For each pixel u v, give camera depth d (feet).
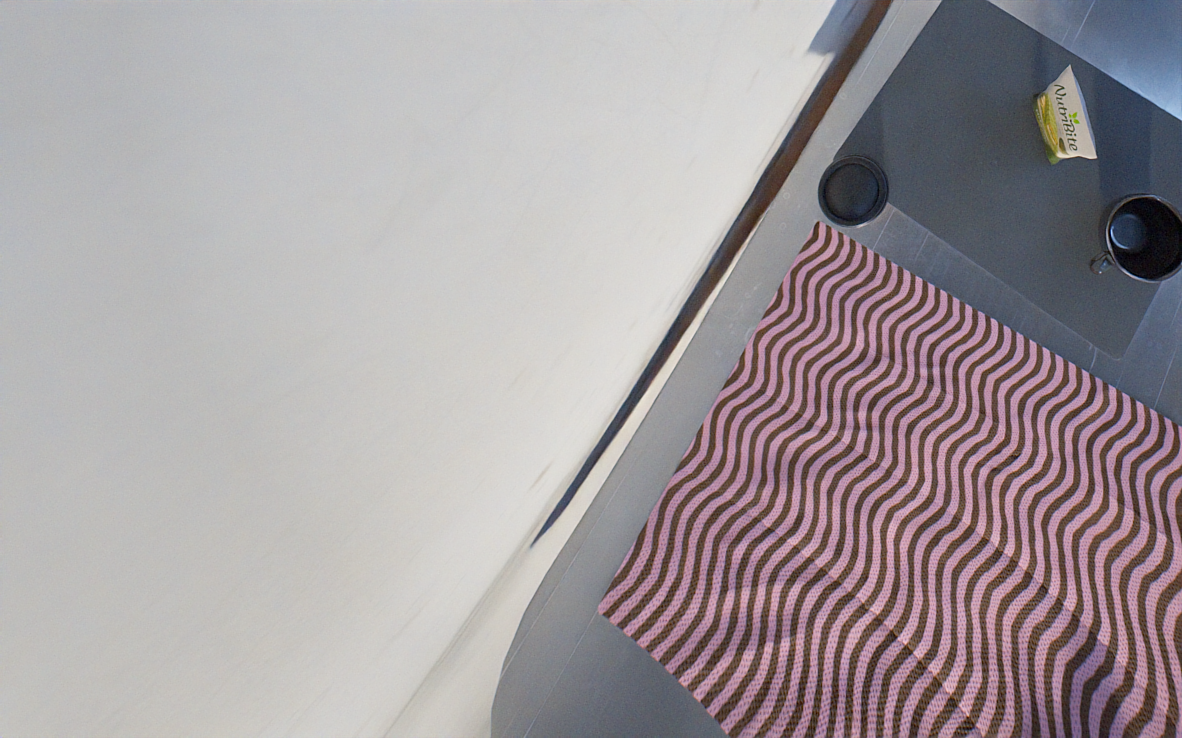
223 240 0.708
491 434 1.395
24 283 0.642
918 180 2.258
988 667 1.931
